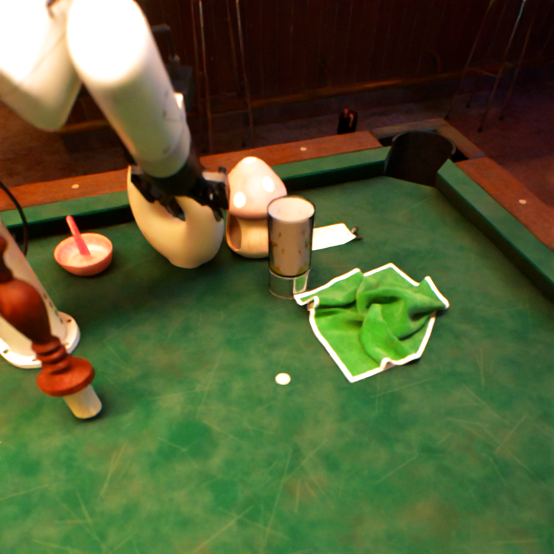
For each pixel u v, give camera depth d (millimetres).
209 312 628
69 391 459
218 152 2448
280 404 540
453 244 718
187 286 658
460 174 760
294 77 2469
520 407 540
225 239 722
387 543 446
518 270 683
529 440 514
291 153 794
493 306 638
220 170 490
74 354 583
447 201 787
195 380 560
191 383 557
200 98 2188
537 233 665
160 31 406
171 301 640
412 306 572
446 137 827
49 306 542
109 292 650
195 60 2057
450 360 581
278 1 2166
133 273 674
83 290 652
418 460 498
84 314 625
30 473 487
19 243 714
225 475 487
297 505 468
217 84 2377
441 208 775
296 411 535
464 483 483
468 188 736
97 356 581
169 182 453
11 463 493
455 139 821
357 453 503
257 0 2136
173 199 571
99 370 568
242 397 546
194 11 1899
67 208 698
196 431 518
